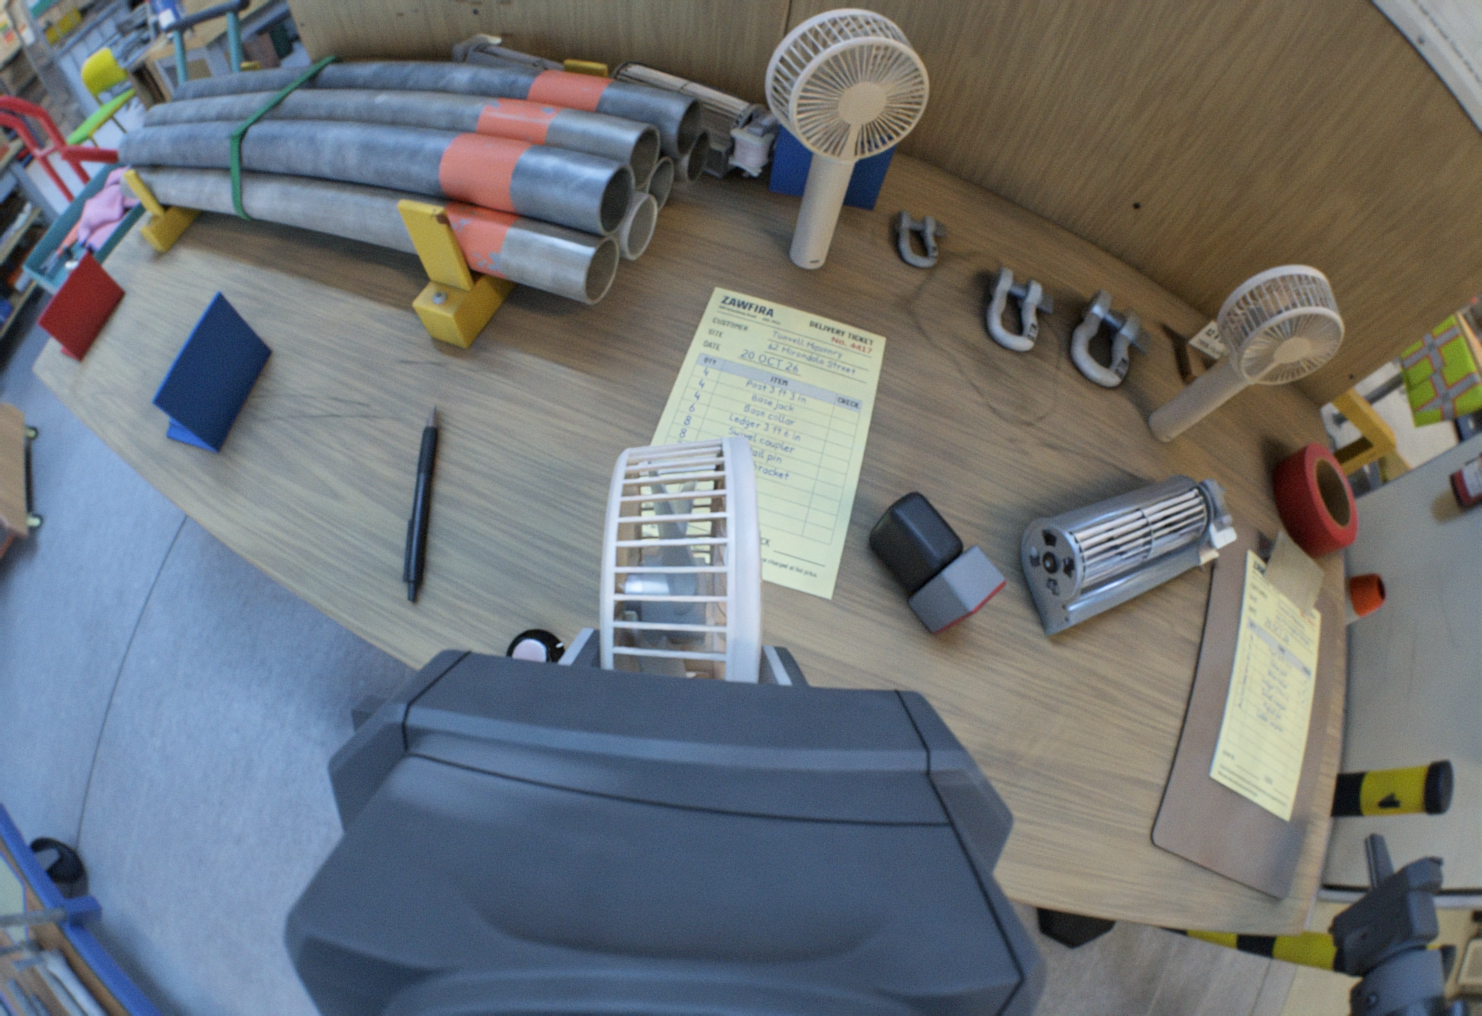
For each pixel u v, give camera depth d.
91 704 0.925
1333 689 0.369
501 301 0.399
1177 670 0.359
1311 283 0.240
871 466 0.385
